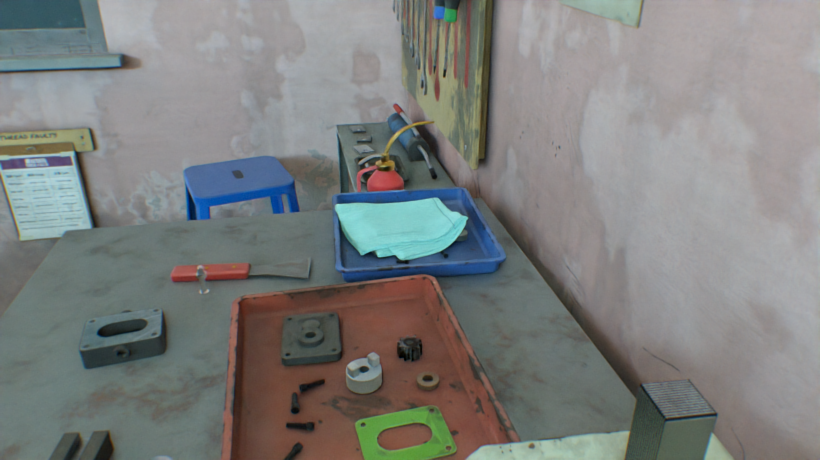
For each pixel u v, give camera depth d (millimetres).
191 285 874
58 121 1831
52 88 1789
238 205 2056
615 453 433
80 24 1796
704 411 348
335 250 908
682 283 609
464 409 639
